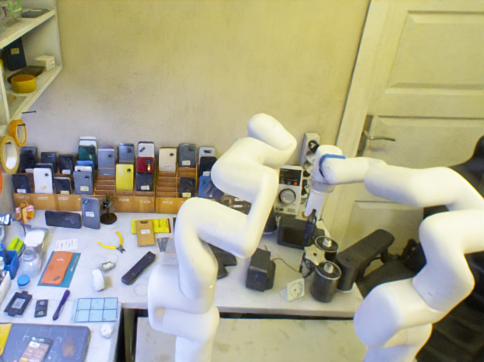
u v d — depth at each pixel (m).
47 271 1.396
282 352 1.156
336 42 1.521
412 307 0.828
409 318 0.825
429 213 1.622
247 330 1.220
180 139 1.736
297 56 1.551
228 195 1.653
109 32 1.540
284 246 1.536
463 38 1.552
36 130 1.745
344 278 1.296
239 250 0.764
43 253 1.491
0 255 1.416
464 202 0.848
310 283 1.373
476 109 1.677
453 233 0.762
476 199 0.830
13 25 1.209
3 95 1.051
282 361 1.132
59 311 1.246
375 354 0.994
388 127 1.733
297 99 1.631
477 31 1.538
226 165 0.832
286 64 1.567
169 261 1.448
